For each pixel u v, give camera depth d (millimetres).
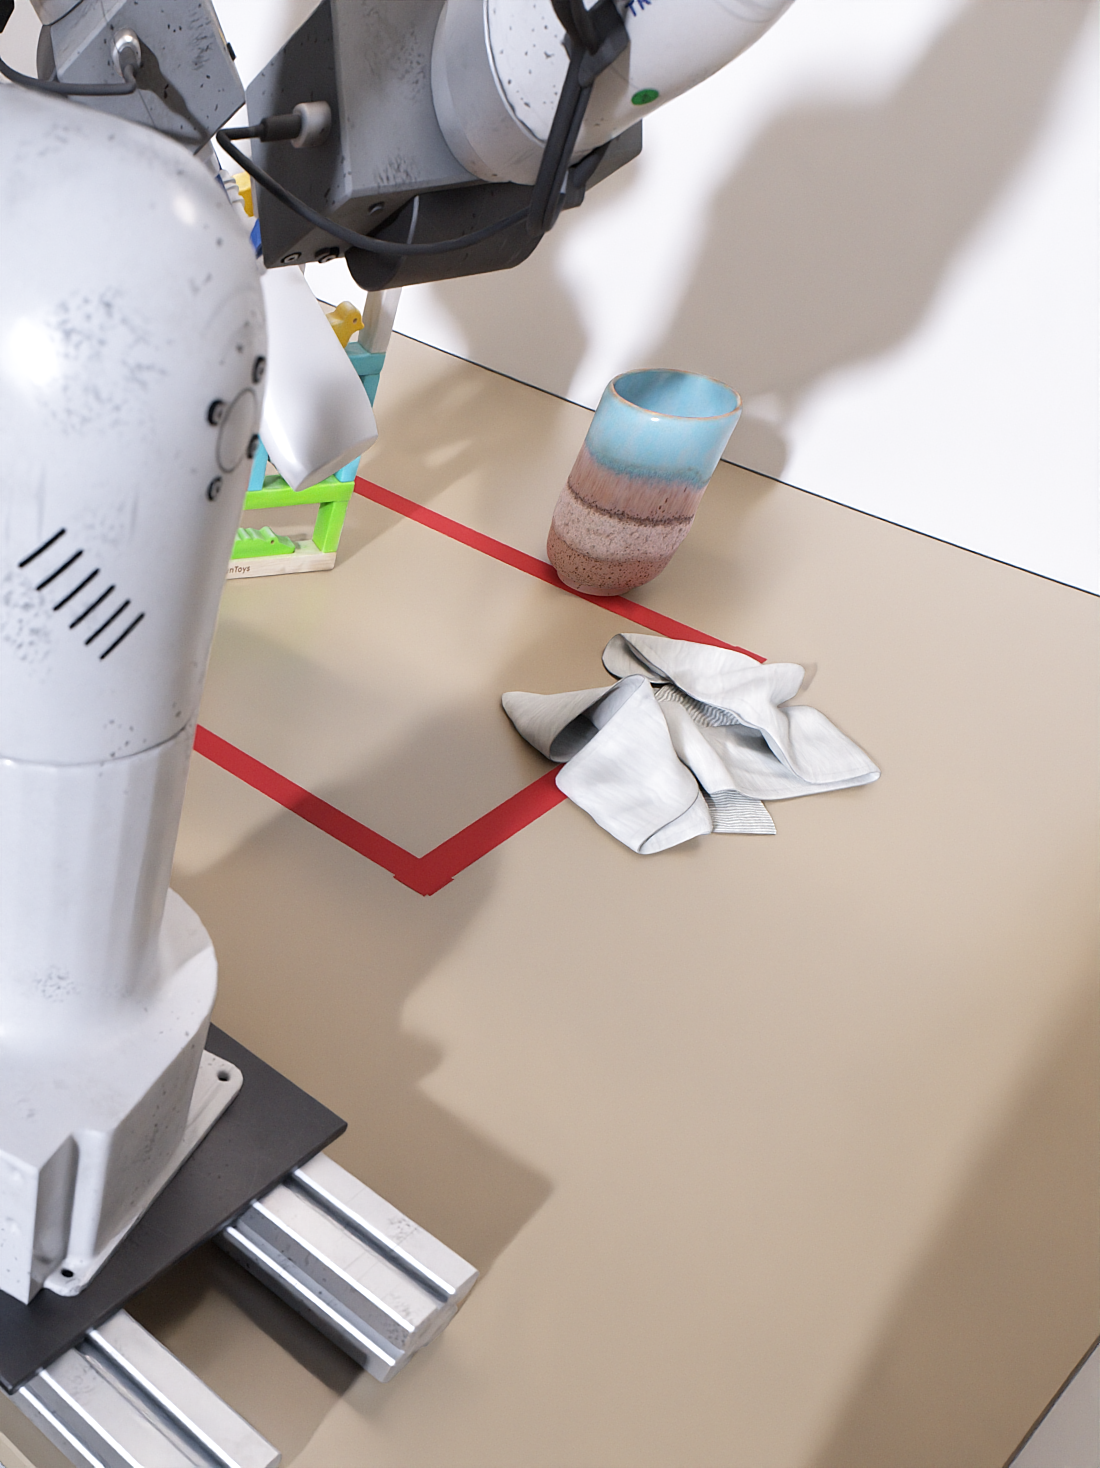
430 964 602
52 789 318
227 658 757
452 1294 442
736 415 735
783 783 696
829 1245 512
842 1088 564
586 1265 500
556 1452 450
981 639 793
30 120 247
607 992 595
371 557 835
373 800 679
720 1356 478
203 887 630
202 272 244
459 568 830
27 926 355
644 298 917
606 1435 455
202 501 270
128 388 248
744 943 620
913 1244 514
